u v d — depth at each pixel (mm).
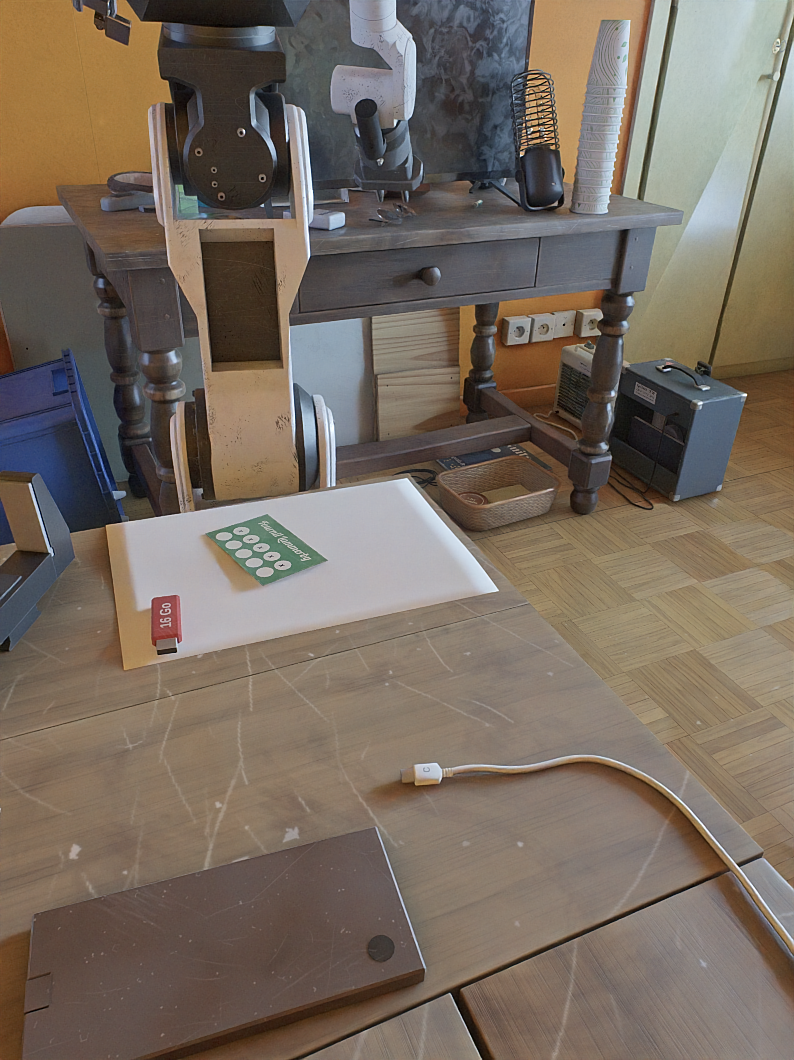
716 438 2103
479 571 569
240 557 572
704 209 2569
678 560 1925
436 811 392
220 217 1344
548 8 2111
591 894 356
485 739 433
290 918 334
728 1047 304
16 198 1884
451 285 1590
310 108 1451
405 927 331
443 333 2377
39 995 305
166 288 1341
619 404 2292
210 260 927
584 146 1593
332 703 454
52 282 1941
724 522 2085
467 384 2453
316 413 983
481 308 2309
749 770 1368
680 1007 316
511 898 353
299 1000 306
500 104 1638
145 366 1406
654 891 358
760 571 1893
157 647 482
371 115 1175
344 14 1407
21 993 314
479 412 2473
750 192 2625
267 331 970
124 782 403
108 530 605
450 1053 299
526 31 1594
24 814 385
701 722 1462
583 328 2603
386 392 2363
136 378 1957
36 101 1807
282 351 928
